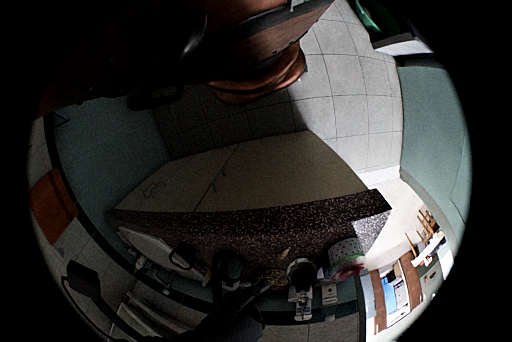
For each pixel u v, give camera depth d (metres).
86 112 0.359
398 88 0.492
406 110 0.515
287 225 0.238
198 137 1.020
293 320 0.296
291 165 0.457
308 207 0.260
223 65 0.108
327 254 0.249
